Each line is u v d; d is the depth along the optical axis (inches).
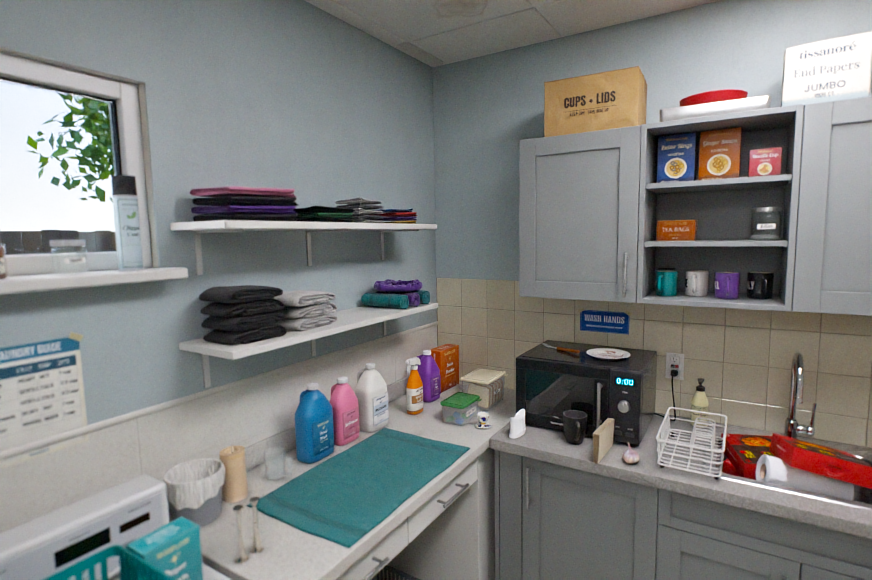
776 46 71.64
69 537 42.32
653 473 63.93
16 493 45.67
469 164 100.00
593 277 76.43
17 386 45.34
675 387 83.49
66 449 48.95
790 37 70.68
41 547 40.62
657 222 76.00
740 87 74.44
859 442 71.08
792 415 72.33
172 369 57.81
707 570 62.76
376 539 52.55
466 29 83.18
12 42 44.05
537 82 90.89
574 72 87.18
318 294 66.30
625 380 71.08
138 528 47.24
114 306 52.16
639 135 70.64
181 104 57.40
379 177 89.01
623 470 65.31
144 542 40.01
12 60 45.12
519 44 90.17
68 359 48.71
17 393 45.36
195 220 57.34
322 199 77.22
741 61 74.05
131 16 52.39
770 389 76.24
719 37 75.23
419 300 84.92
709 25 75.76
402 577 83.35
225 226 51.54
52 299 47.42
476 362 103.74
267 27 67.12
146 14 53.67
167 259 56.76
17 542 39.98
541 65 90.18
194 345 56.67
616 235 73.99
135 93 54.27
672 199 79.75
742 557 60.21
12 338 44.93
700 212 77.82
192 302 59.58
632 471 64.69
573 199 76.88
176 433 58.55
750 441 70.58
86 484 50.60
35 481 46.88
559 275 79.29
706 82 76.71
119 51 51.53
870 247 58.68
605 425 69.49
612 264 74.72
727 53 74.89
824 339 72.05
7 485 45.07
